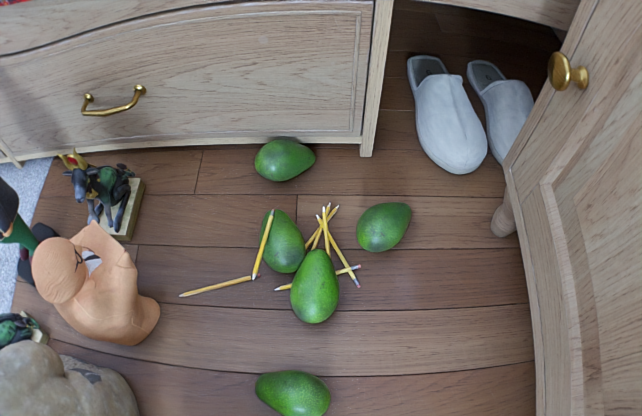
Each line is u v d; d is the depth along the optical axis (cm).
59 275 29.7
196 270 49.9
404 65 68.8
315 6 35.1
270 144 52.5
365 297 48.4
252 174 57.1
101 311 33.3
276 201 54.9
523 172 38.7
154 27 35.7
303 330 46.4
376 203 54.7
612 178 22.8
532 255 36.5
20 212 53.5
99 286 34.8
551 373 29.6
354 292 48.7
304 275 44.2
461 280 49.3
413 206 54.5
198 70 42.4
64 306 32.3
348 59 41.5
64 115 46.7
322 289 43.3
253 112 49.4
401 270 50.0
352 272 49.3
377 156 58.6
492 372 43.3
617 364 20.0
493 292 48.4
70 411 26.3
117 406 34.4
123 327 37.5
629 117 20.0
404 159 58.4
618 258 21.9
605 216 23.9
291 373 39.6
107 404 32.4
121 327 37.2
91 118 48.2
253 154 58.8
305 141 55.6
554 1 30.5
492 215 53.8
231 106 48.2
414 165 57.9
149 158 58.8
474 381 42.9
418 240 52.0
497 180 56.7
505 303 47.6
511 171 42.1
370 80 44.7
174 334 45.7
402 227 48.0
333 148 59.4
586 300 26.4
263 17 36.2
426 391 42.6
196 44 38.8
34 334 41.8
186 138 53.8
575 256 29.1
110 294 35.2
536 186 35.8
